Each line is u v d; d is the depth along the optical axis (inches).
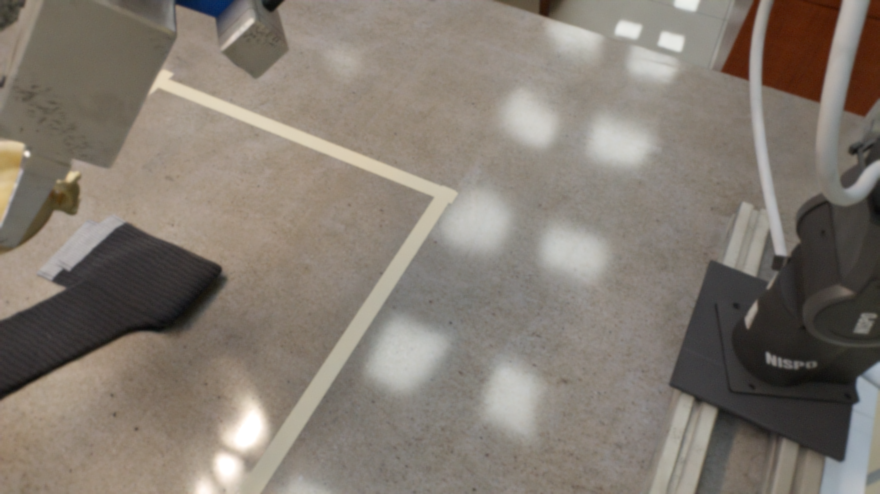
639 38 86.28
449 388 20.54
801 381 18.70
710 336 20.06
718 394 18.98
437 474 19.01
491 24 31.09
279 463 19.16
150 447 19.41
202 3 12.89
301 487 18.78
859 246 13.70
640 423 19.93
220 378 20.68
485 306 22.24
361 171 25.71
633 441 19.60
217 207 24.63
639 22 88.23
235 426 19.79
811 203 16.37
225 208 24.60
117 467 19.07
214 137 26.72
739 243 22.37
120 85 11.38
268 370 20.85
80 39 10.61
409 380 20.68
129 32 10.77
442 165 25.92
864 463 19.39
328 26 30.93
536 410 20.14
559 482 18.90
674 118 27.52
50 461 19.15
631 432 19.76
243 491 18.69
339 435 19.65
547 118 27.47
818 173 10.23
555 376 20.79
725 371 19.39
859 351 17.26
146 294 21.79
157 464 19.12
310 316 21.98
